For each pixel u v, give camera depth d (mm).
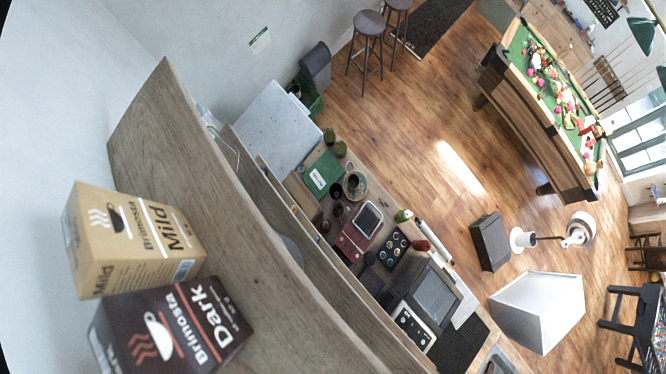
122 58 464
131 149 243
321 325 202
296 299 207
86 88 238
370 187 1192
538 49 1478
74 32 236
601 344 1635
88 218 86
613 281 1812
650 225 1521
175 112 252
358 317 440
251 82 1691
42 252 82
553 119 1401
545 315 1151
